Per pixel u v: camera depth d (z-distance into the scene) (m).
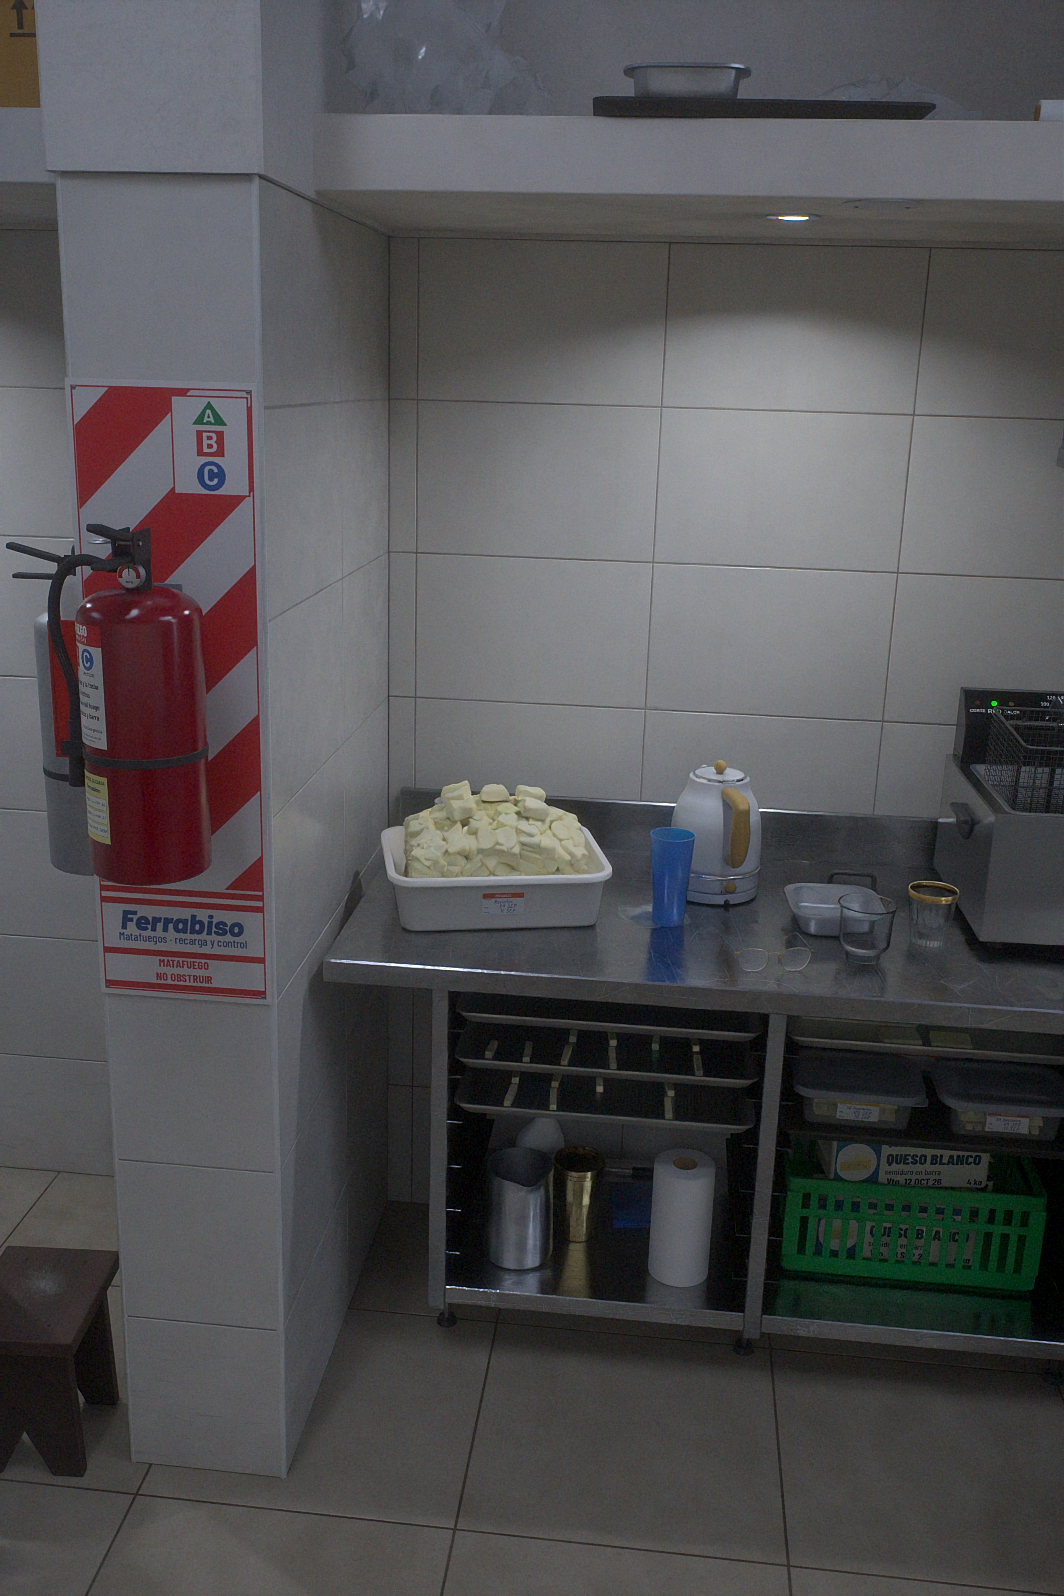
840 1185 2.590
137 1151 2.217
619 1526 2.282
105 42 1.768
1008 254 2.492
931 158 1.931
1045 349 2.528
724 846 2.528
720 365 2.595
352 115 1.997
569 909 2.424
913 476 2.612
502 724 2.827
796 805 2.806
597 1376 2.623
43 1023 3.129
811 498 2.642
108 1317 2.478
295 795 2.170
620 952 2.342
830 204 2.024
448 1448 2.437
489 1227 2.642
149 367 1.882
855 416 2.594
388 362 2.654
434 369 2.653
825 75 2.437
